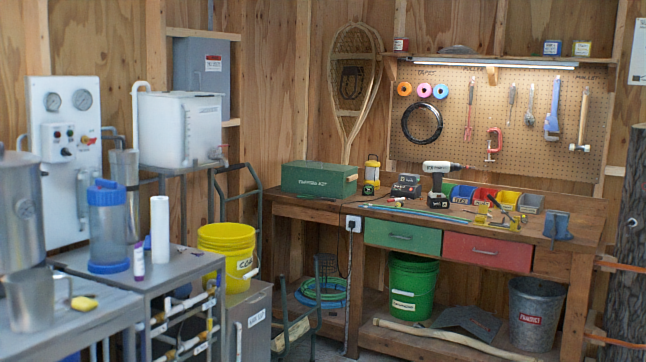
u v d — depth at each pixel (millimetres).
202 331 2564
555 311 3114
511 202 3449
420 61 3425
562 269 2799
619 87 3194
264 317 2743
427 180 3686
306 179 3492
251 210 3737
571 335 2827
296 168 3509
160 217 2209
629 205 2668
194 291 2648
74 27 2436
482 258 2955
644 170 2597
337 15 3909
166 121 2493
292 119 4031
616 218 3302
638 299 2686
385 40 3779
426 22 3636
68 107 2267
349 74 3840
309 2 3865
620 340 2743
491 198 2898
